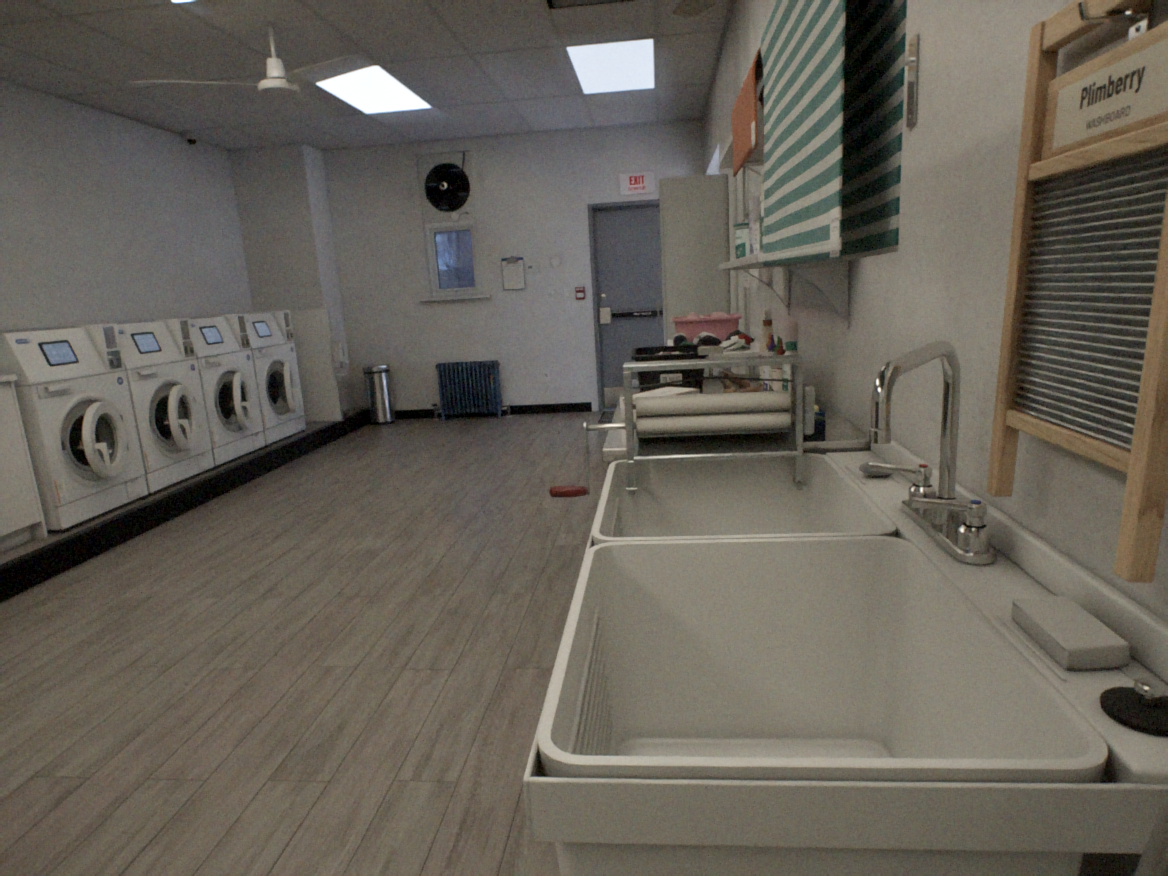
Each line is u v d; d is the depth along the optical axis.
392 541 3.900
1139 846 0.572
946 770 0.581
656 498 1.673
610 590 1.138
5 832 1.839
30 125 4.736
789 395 1.587
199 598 3.279
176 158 6.193
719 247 4.840
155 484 4.597
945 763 0.585
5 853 1.766
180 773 2.040
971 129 1.083
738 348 3.008
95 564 3.811
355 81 5.050
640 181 7.026
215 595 3.303
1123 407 0.694
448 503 4.551
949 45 1.150
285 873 1.657
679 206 4.809
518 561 3.502
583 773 0.615
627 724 1.171
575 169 7.105
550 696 0.717
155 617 3.101
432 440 6.576
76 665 2.711
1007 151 0.974
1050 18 0.796
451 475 5.255
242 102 5.403
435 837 1.747
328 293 7.324
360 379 7.786
